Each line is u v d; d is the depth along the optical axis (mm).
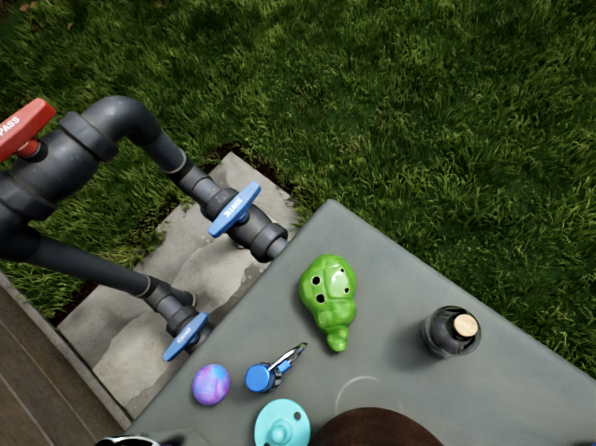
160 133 683
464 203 1145
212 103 1453
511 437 350
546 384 359
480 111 1277
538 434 349
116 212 1357
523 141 1211
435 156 1223
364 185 1252
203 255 1234
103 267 781
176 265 1239
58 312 1253
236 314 421
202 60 1536
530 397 358
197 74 1439
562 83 1268
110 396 1135
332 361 390
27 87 1581
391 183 1240
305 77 1435
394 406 369
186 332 849
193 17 1616
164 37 1572
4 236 575
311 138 1343
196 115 1451
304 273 393
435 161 1243
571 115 1228
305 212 1219
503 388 362
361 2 1477
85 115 590
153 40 1583
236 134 1366
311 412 378
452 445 354
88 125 575
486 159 1181
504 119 1256
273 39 1518
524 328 1010
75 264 714
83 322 1221
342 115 1334
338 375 385
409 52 1400
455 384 368
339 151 1306
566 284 1056
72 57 1587
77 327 1218
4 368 960
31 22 1653
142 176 1393
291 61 1468
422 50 1394
